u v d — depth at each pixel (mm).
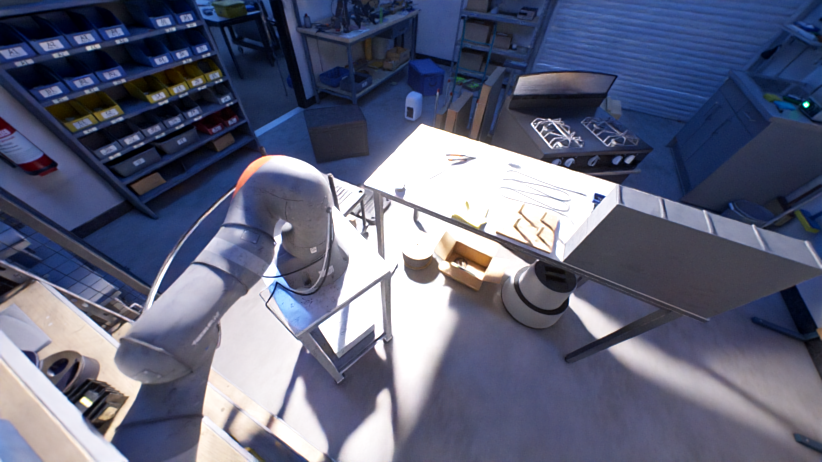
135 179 2026
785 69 2871
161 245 2093
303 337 857
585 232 962
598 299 1957
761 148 2193
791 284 738
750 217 2235
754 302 1999
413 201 1264
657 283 936
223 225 600
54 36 1542
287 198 636
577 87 1868
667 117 3924
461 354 1666
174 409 482
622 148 1629
